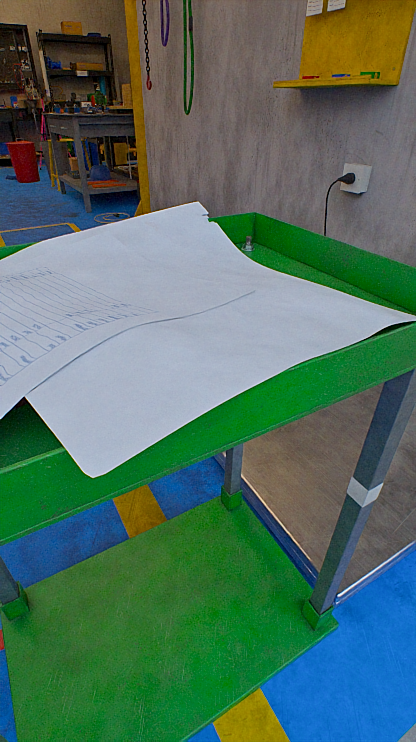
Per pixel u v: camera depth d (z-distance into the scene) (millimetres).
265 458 1037
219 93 1866
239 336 250
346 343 257
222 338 245
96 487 186
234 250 484
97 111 3779
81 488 182
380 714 658
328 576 555
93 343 228
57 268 380
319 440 1093
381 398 378
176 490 1047
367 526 869
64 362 216
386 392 371
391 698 676
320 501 924
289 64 1454
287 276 428
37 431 231
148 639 624
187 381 200
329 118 1371
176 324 258
